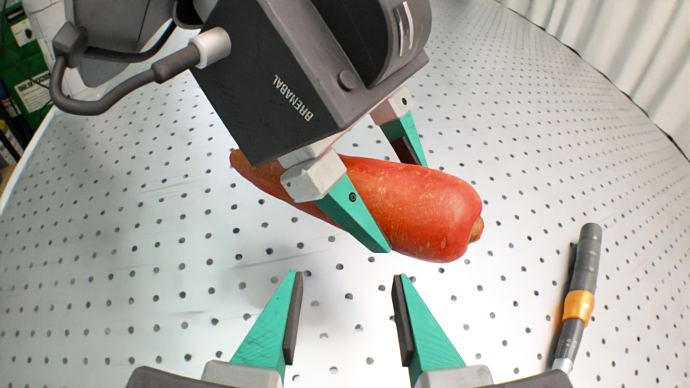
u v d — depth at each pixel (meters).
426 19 0.090
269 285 0.221
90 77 0.083
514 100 0.411
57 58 0.054
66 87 0.343
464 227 0.112
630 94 0.524
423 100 0.384
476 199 0.118
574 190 0.299
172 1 0.082
